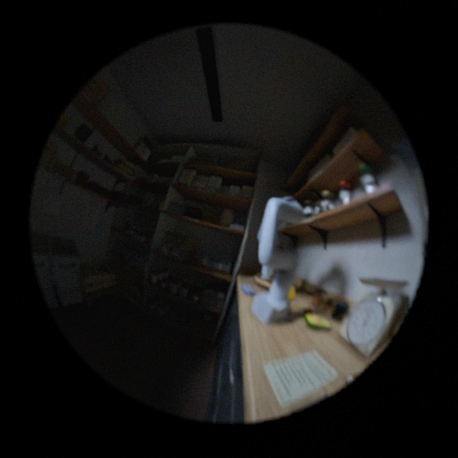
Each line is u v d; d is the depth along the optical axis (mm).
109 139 579
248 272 1124
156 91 518
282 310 308
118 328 412
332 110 385
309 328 233
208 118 991
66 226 335
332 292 425
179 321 864
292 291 533
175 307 1001
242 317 330
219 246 1358
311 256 812
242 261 1313
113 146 722
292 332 229
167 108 810
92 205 700
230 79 466
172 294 899
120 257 1028
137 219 1484
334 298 385
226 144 1406
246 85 510
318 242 766
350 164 340
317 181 629
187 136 1336
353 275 327
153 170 1405
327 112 441
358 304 132
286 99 538
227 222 1161
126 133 806
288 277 355
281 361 112
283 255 366
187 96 671
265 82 432
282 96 522
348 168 372
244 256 1322
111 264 1037
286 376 60
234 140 1298
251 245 1341
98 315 349
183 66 280
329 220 507
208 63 271
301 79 265
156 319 858
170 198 1144
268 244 373
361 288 237
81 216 553
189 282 1291
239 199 1041
